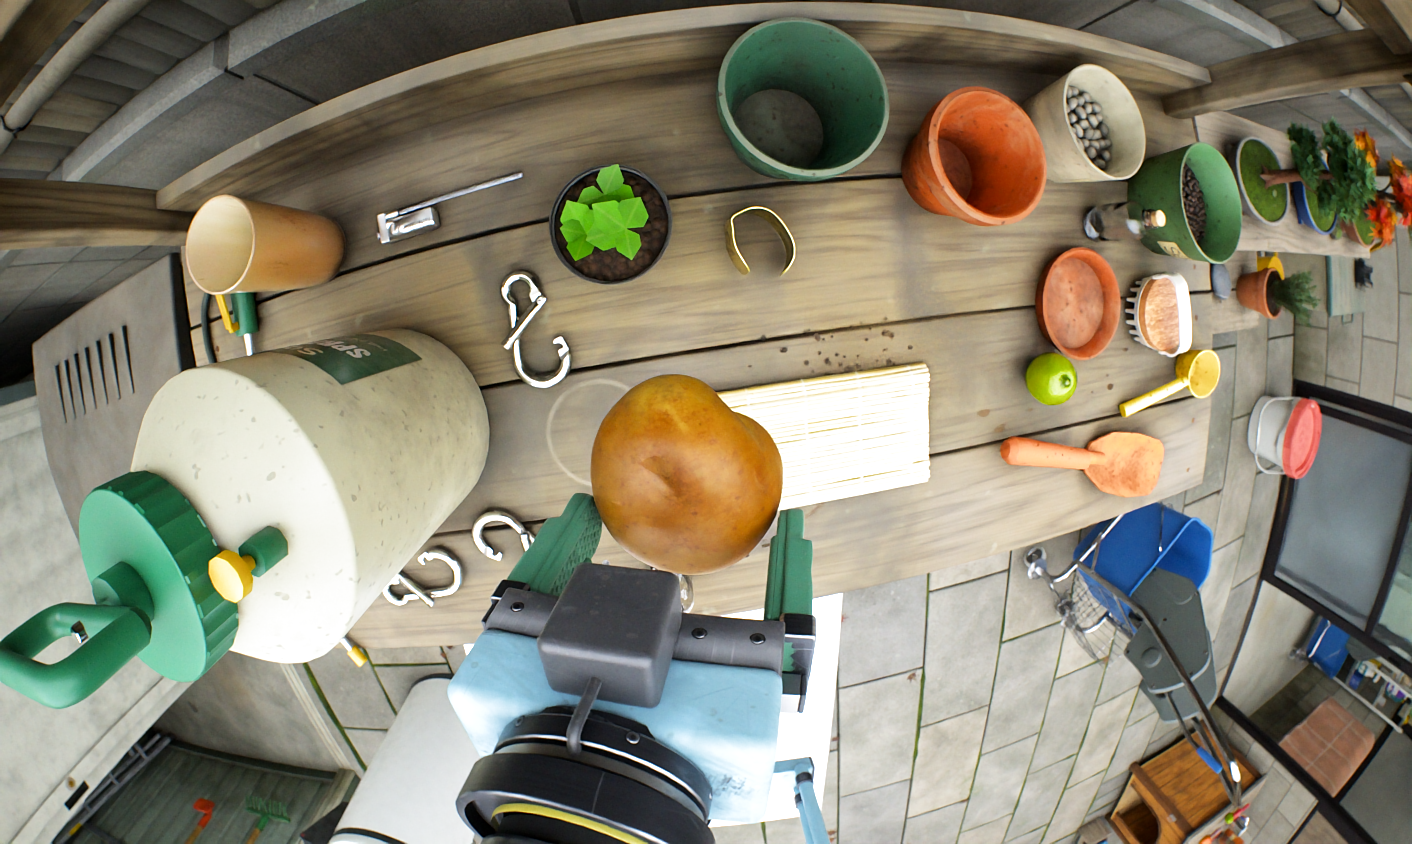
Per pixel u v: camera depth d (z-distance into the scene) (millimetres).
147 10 237
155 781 1309
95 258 670
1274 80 254
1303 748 1406
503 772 107
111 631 109
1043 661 1644
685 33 340
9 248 169
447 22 503
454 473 391
